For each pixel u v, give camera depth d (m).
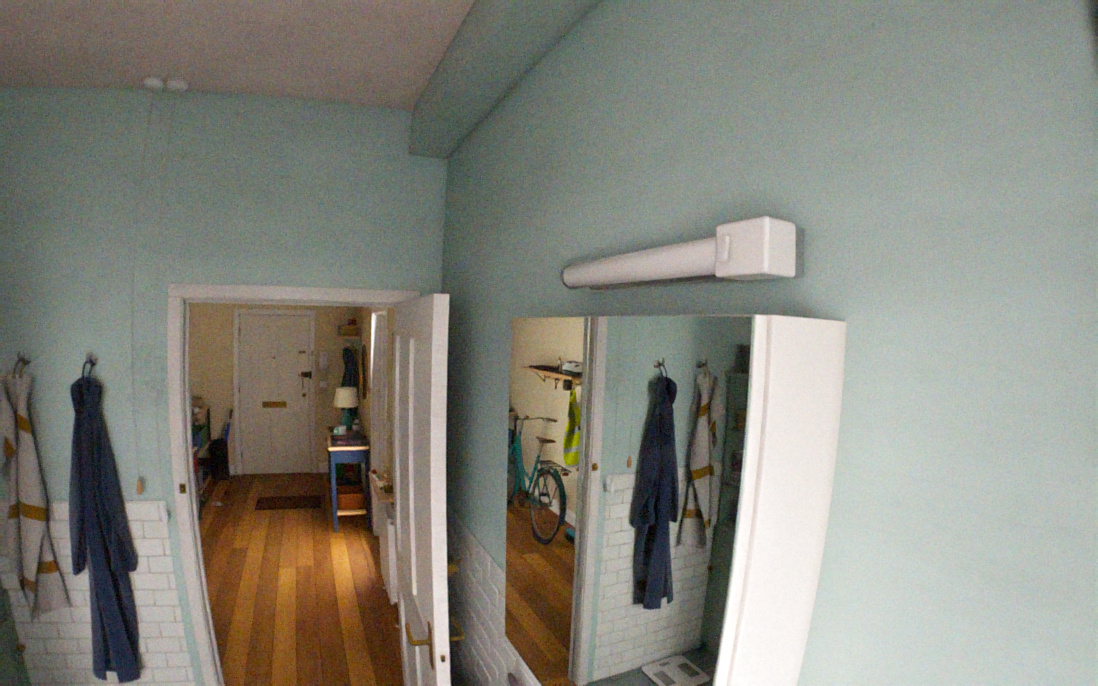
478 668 1.738
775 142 0.612
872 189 0.491
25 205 1.457
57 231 1.524
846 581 0.511
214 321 5.794
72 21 1.098
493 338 1.576
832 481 0.538
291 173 1.903
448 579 2.092
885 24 0.451
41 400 1.534
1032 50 0.322
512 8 1.036
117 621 1.538
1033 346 0.348
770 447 0.487
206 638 1.828
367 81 1.779
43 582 1.495
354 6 1.279
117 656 1.516
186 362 1.819
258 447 6.121
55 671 1.540
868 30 0.471
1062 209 0.319
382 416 4.573
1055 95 0.311
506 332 1.476
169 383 1.747
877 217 0.488
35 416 1.516
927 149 0.429
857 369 0.516
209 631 1.867
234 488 5.489
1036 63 0.321
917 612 0.429
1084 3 0.275
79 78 1.433
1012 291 0.364
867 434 0.502
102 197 1.592
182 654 1.786
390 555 3.136
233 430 5.964
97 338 1.625
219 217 1.799
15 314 1.472
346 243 2.020
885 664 0.452
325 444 6.472
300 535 4.428
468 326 1.817
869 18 0.467
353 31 1.416
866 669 0.471
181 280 1.755
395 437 2.053
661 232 0.837
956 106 0.395
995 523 0.370
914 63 0.428
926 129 0.427
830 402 0.525
